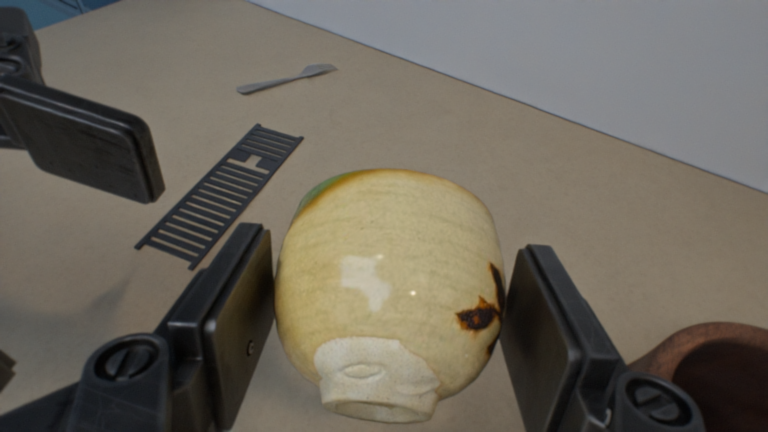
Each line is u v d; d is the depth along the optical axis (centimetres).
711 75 50.2
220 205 48.9
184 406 7.2
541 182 54.0
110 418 5.9
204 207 48.4
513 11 58.3
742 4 44.9
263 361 37.1
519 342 10.1
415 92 66.4
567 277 9.2
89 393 6.2
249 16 81.2
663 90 54.0
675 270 45.7
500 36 61.4
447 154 56.8
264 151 55.4
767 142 51.1
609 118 59.8
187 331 7.3
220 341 7.9
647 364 20.8
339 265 9.1
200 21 78.9
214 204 49.0
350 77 68.4
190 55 70.7
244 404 34.7
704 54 49.4
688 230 49.6
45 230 45.4
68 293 40.6
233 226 47.0
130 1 83.2
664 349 20.8
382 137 58.6
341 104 63.3
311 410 34.6
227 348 8.3
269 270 11.0
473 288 9.3
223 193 49.7
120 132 11.3
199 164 53.3
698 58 49.9
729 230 49.9
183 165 53.1
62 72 65.6
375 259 9.0
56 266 42.5
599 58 55.8
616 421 6.4
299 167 53.8
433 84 68.1
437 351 9.0
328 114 61.5
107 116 11.4
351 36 76.4
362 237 9.2
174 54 70.7
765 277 45.6
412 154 56.5
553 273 9.3
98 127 11.3
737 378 23.4
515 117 63.1
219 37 75.2
